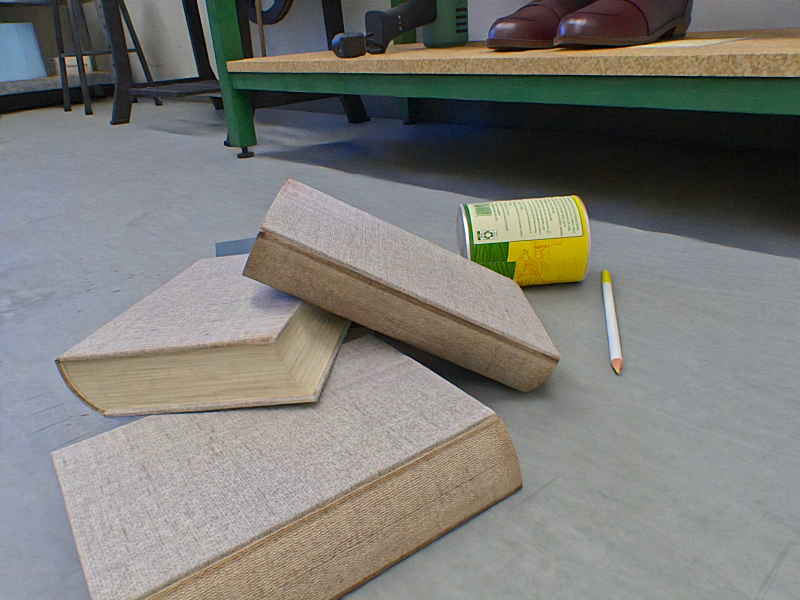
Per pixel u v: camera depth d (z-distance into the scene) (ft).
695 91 1.822
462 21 3.470
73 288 2.053
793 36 2.270
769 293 1.667
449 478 0.950
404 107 4.847
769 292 1.672
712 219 2.267
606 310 1.594
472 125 4.625
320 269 1.114
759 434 1.130
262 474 0.927
